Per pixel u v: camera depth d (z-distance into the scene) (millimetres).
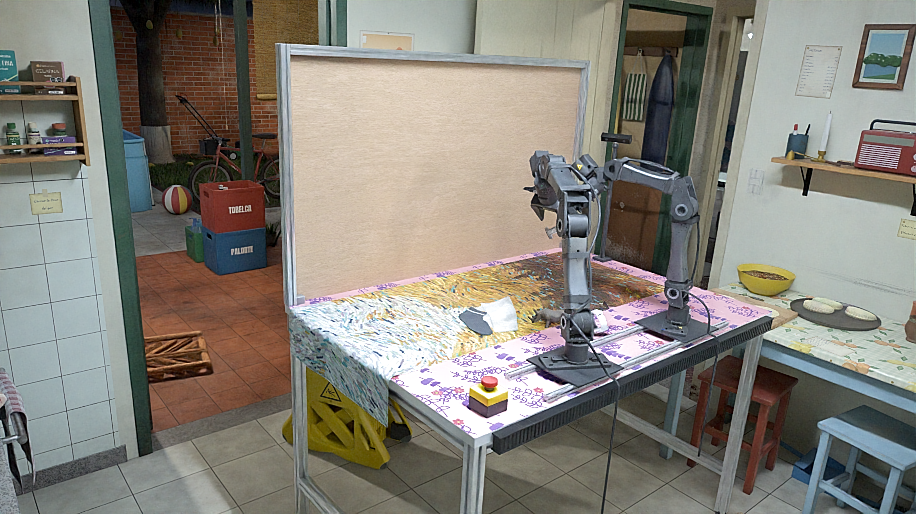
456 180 2502
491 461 2857
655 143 5045
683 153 4854
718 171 4908
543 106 2697
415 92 2278
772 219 3001
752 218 3073
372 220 2302
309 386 2776
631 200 5384
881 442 2318
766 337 2462
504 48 3118
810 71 2778
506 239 2762
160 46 9230
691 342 2021
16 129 2195
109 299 2530
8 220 2248
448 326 2054
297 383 2222
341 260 2263
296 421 2266
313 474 2709
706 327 2083
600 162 4224
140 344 2642
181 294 4577
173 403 3189
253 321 4188
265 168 7367
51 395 2481
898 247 2624
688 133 4798
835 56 2695
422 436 3018
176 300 4466
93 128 2344
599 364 1766
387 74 2188
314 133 2075
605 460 2907
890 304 2678
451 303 2247
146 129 9345
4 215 2237
